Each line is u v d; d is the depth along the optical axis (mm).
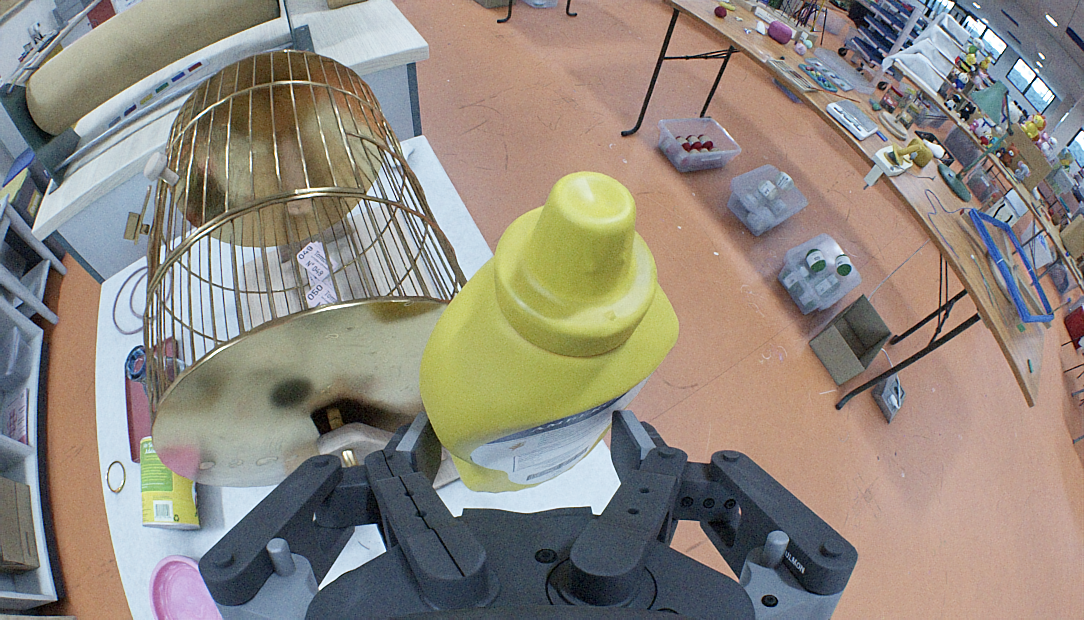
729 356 1412
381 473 102
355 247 198
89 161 391
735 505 107
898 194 871
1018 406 1533
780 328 1504
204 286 495
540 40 2383
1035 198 1545
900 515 1165
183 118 243
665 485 90
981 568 1030
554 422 119
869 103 1149
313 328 173
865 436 1319
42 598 432
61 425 861
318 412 241
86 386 968
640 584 65
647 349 111
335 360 205
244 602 55
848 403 1382
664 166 1863
